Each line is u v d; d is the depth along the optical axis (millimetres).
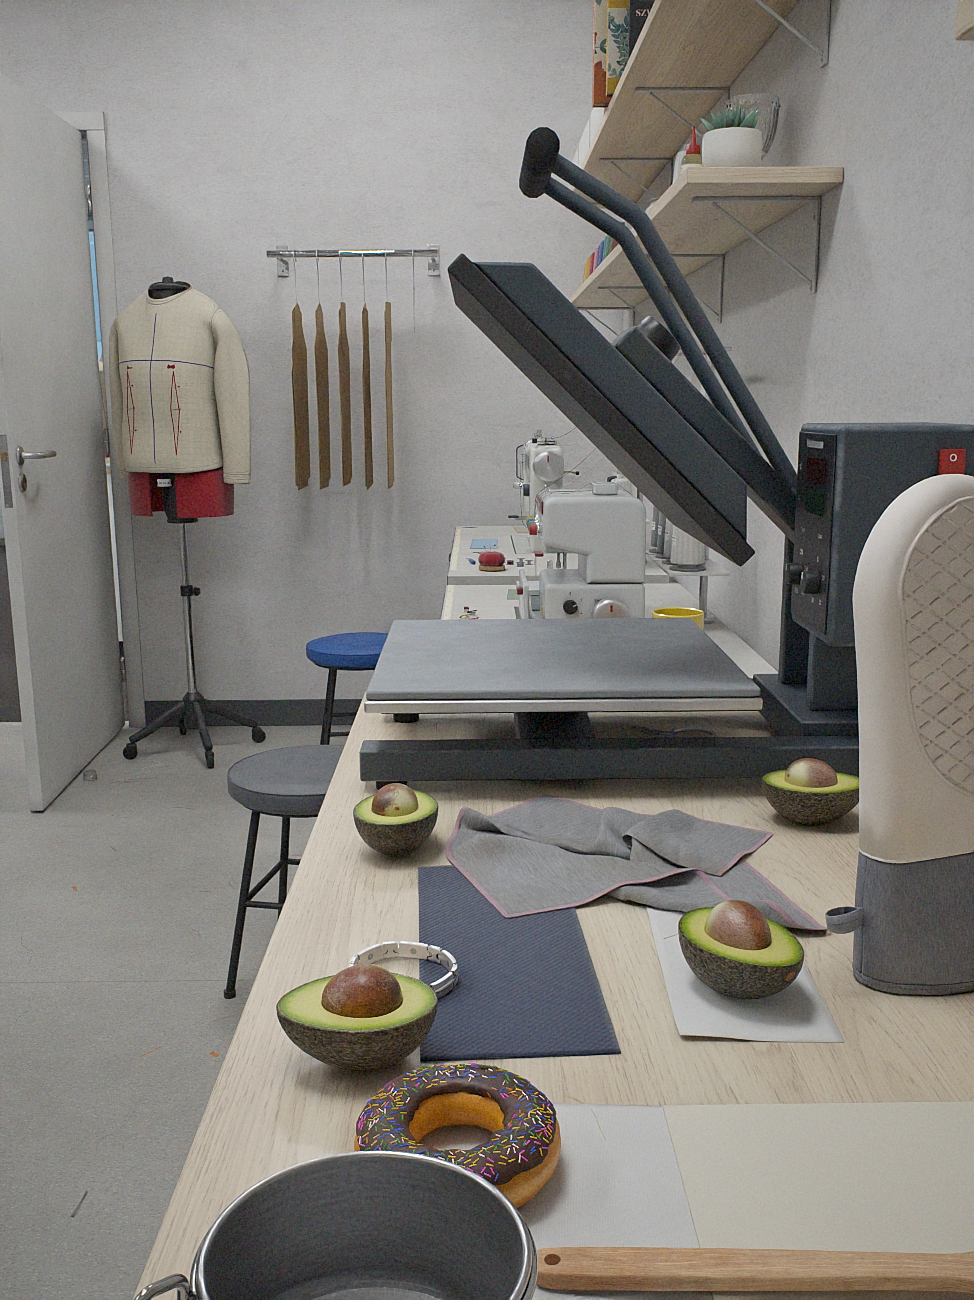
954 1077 683
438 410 4199
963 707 749
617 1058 705
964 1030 734
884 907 767
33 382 3464
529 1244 450
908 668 728
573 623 1456
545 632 1401
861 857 778
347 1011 675
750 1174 594
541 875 966
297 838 3284
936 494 720
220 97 3974
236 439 3790
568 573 2263
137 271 4088
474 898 929
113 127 3990
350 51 3949
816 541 1113
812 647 1243
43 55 3940
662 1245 548
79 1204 1788
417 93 3979
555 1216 568
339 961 829
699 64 2221
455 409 4199
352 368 4165
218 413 3793
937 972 772
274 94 3974
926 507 717
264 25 3929
